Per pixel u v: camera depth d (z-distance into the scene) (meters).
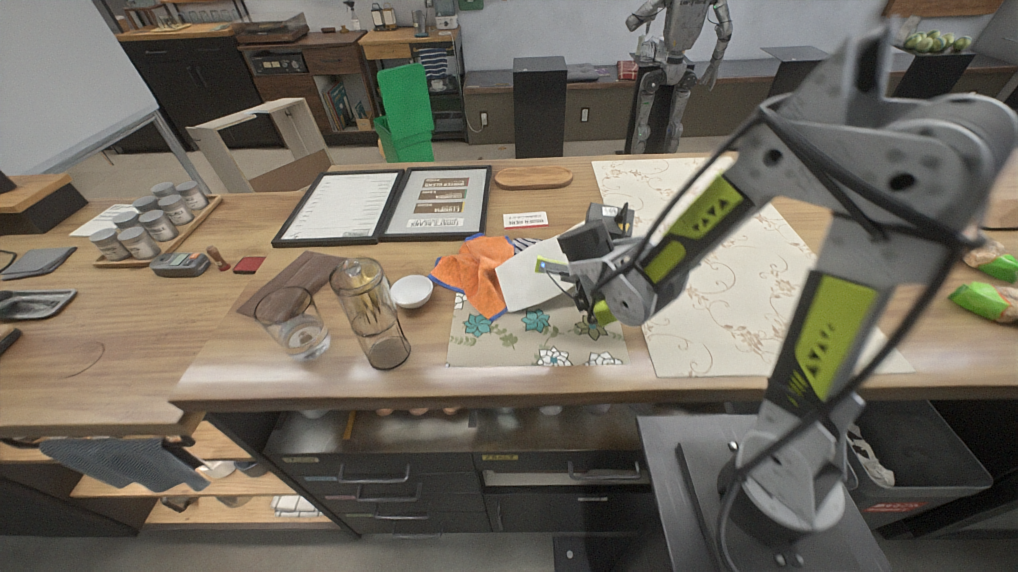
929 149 0.186
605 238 0.455
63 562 1.276
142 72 3.082
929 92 2.597
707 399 0.591
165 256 0.883
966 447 0.935
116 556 1.283
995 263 0.693
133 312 0.801
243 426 0.767
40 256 0.935
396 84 2.170
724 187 0.274
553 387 0.581
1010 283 0.694
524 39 3.247
